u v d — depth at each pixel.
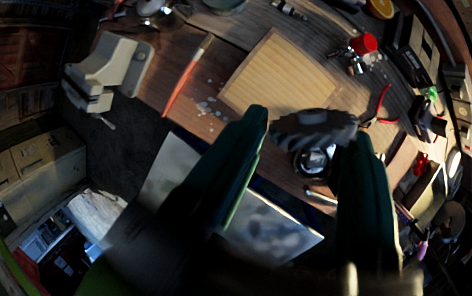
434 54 0.109
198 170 0.058
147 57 0.264
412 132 0.243
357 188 0.057
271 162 0.319
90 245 2.762
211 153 0.065
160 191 0.404
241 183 0.078
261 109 0.089
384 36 0.183
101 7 0.813
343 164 0.084
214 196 0.051
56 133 1.198
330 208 0.340
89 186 1.719
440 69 0.148
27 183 0.593
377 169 0.052
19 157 0.566
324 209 0.342
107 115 1.350
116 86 0.291
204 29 0.250
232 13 0.225
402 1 0.115
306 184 0.326
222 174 0.057
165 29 0.224
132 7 0.245
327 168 0.274
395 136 0.258
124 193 1.678
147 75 0.290
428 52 0.121
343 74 0.243
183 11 0.206
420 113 0.192
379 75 0.225
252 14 0.230
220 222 0.064
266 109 0.094
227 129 0.076
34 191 0.701
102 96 0.248
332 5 0.196
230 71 0.272
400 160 0.262
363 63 0.195
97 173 1.669
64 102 1.398
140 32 0.258
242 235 0.420
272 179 0.331
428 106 0.170
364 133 0.071
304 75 0.243
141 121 1.316
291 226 0.389
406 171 0.270
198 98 0.295
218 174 0.057
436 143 0.227
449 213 0.176
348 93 0.252
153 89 0.299
